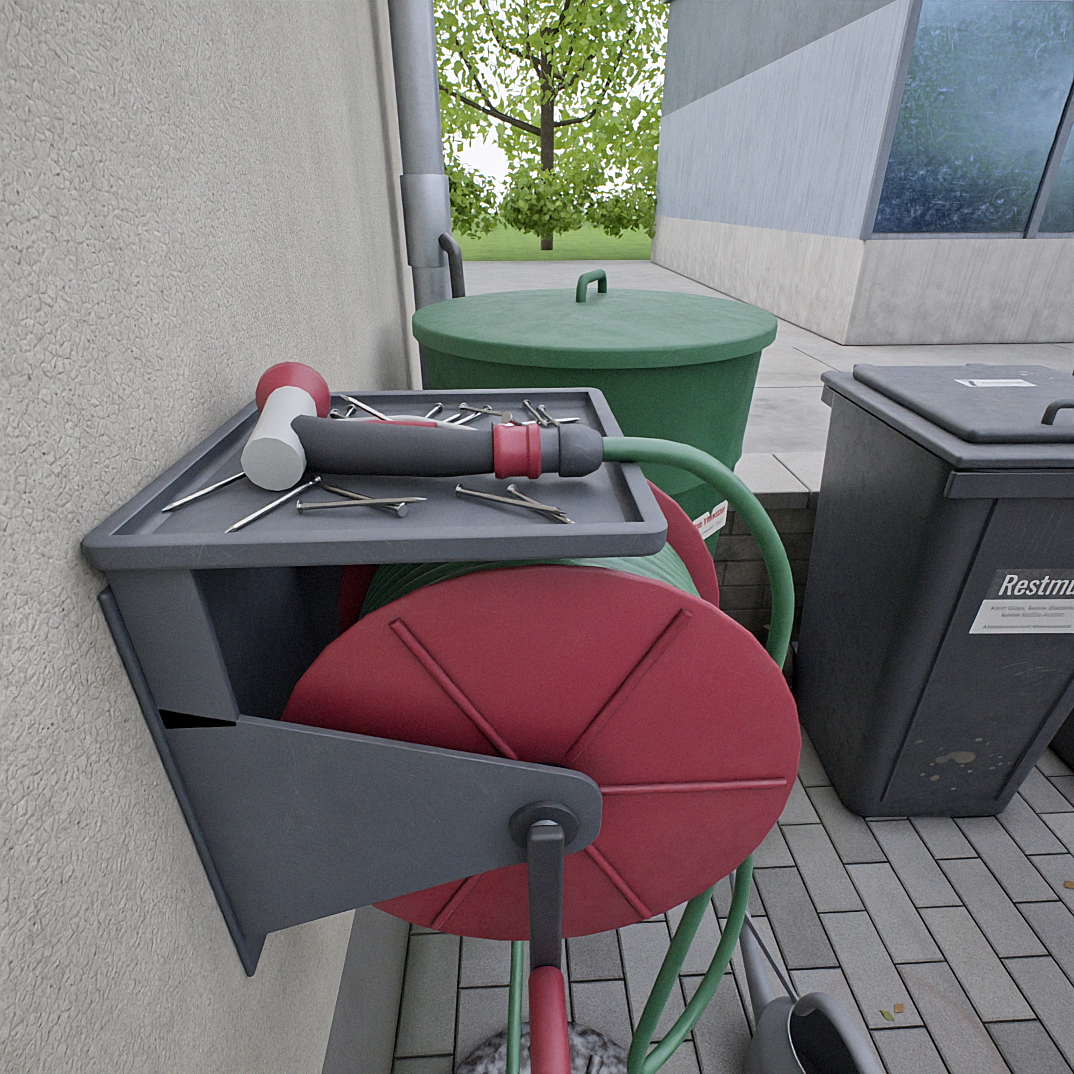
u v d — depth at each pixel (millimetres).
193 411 441
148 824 375
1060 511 1023
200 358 453
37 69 301
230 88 515
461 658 404
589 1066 1007
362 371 957
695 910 552
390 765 407
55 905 298
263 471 391
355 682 409
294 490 390
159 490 372
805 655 1630
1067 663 1193
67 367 316
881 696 1267
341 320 843
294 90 675
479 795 424
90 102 339
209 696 373
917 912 1261
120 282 361
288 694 594
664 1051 668
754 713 439
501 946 1200
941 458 1011
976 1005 1110
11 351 280
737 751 456
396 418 446
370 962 910
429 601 382
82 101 332
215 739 389
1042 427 993
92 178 339
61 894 302
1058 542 1054
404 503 367
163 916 388
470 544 322
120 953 345
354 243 927
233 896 461
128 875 354
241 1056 489
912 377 1263
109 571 331
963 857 1362
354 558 323
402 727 429
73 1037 308
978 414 1048
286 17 656
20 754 280
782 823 1436
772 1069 901
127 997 351
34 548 291
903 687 1227
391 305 1213
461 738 436
